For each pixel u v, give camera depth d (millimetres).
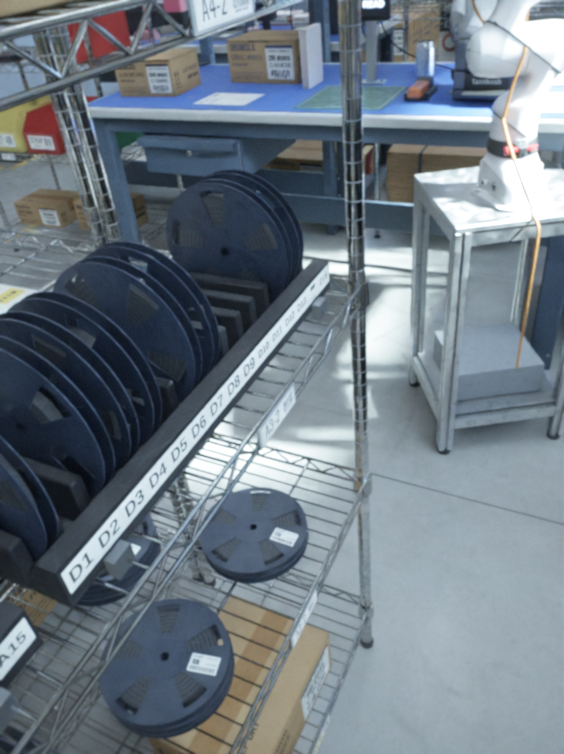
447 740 1286
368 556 1264
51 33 868
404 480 1871
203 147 2208
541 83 1443
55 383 551
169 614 898
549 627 1461
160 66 2293
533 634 1451
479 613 1505
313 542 1719
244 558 980
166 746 1072
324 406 2183
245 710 1097
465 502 1783
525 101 1468
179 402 668
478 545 1662
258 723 1077
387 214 2848
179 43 428
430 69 2189
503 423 2030
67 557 489
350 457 1970
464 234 1508
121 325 635
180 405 630
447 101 1943
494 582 1569
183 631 873
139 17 3511
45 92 336
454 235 1509
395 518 1760
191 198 775
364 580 1308
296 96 2176
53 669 1491
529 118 1492
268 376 2354
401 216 2824
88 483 583
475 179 1727
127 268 602
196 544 1530
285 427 2113
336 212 2955
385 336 2498
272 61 2319
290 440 2059
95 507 529
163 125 2273
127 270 604
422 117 1835
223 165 2252
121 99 2396
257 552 987
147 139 2295
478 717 1317
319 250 3179
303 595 1589
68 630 1571
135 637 872
